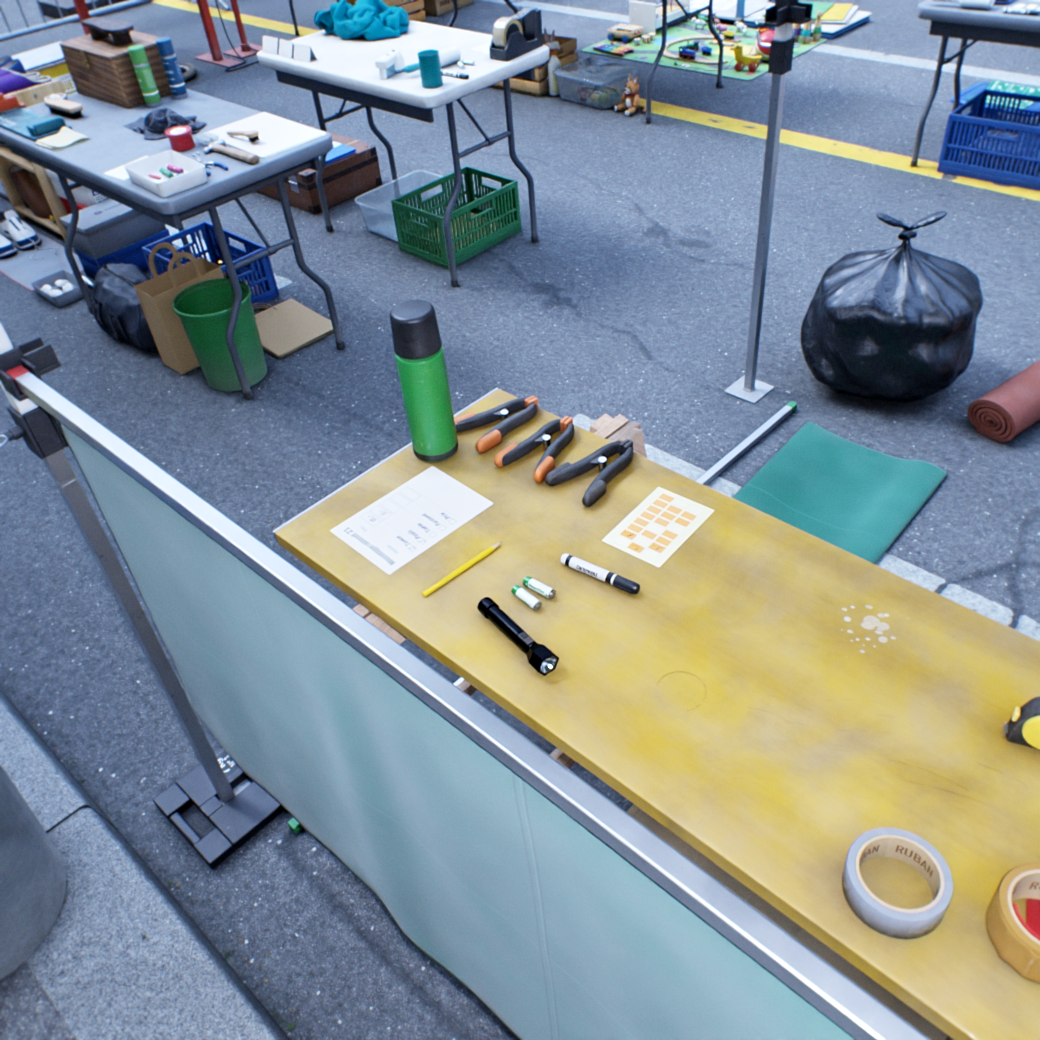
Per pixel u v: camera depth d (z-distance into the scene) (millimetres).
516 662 1244
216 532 990
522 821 831
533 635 1276
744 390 2957
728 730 1137
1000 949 912
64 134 3062
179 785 2007
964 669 1176
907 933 931
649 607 1297
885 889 978
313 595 905
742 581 1319
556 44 5053
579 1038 1075
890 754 1095
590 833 740
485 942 1134
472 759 833
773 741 1121
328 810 1361
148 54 3221
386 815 1134
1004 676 1164
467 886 1052
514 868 919
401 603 1342
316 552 1438
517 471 1545
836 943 951
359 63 3429
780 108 2402
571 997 1014
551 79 5136
